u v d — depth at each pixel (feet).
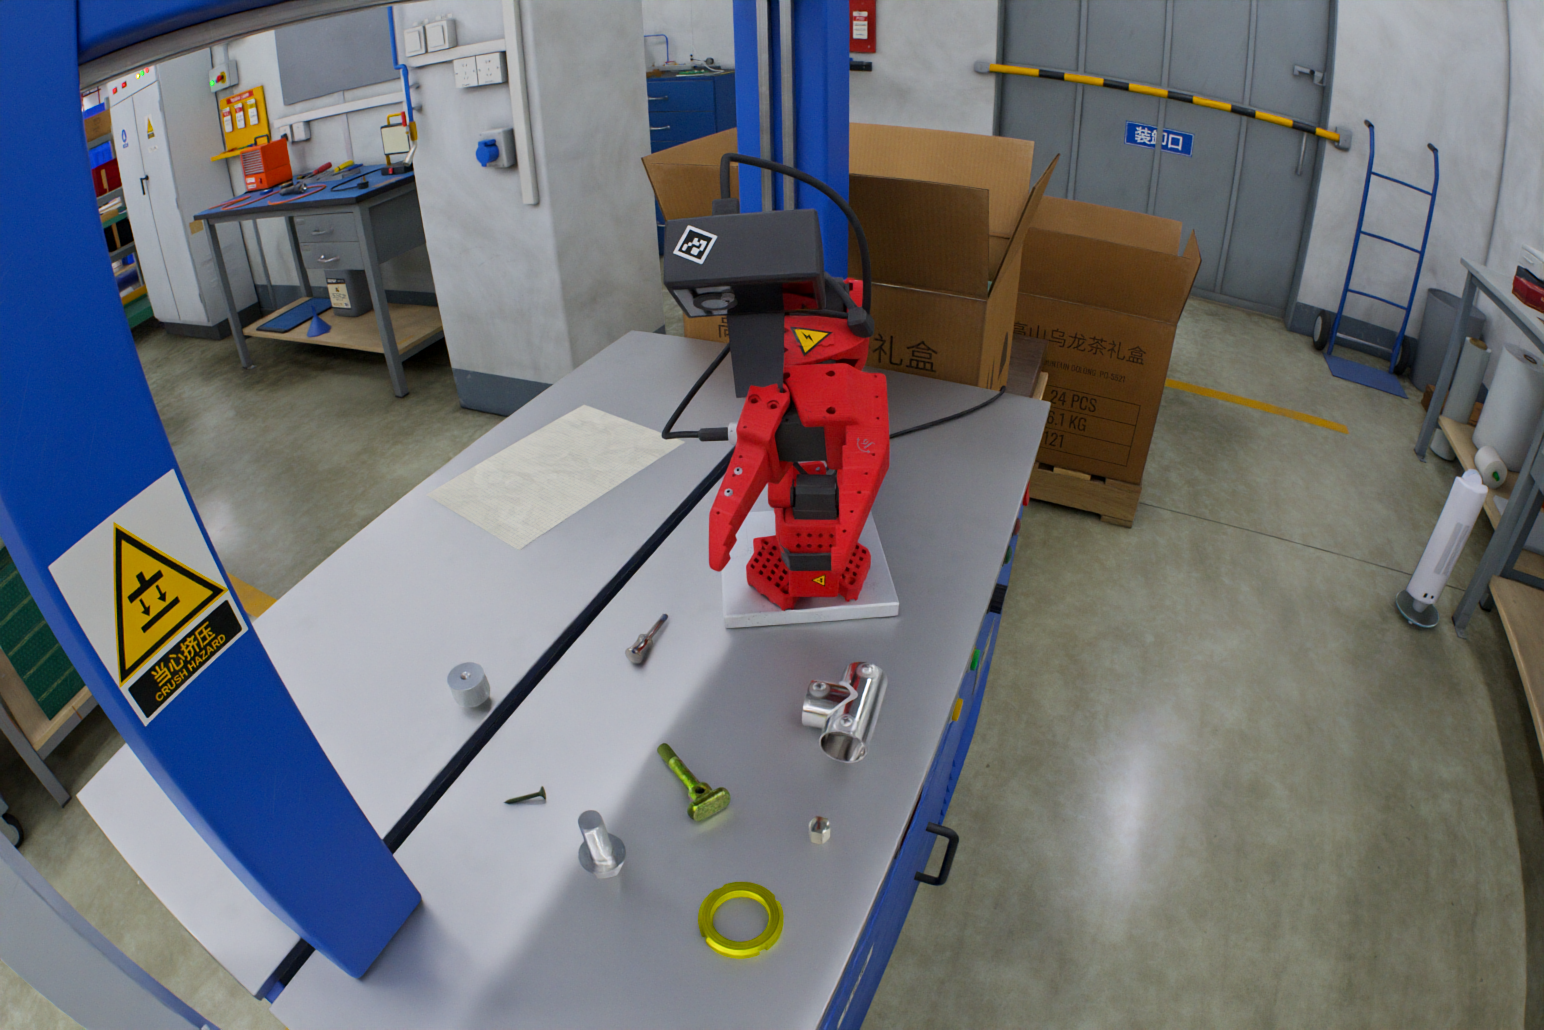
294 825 1.162
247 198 8.978
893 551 2.505
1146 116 10.341
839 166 2.789
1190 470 7.416
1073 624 5.721
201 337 11.992
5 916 0.881
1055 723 4.977
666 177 3.414
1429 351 8.908
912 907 3.988
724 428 1.273
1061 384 6.245
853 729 1.799
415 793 1.775
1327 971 3.274
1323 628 5.507
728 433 1.264
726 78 11.148
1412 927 3.329
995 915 3.910
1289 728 4.745
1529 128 6.103
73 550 0.722
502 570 2.469
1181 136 10.266
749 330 1.213
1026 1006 3.458
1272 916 3.644
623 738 1.930
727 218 1.065
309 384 9.698
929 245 3.212
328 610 2.317
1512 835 3.600
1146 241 6.308
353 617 2.291
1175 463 7.522
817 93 2.524
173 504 0.864
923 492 2.766
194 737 0.949
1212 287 11.411
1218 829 4.186
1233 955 3.500
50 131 0.529
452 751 1.886
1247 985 3.333
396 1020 1.299
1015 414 3.218
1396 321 9.716
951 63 10.766
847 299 1.316
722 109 11.319
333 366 10.129
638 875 1.619
